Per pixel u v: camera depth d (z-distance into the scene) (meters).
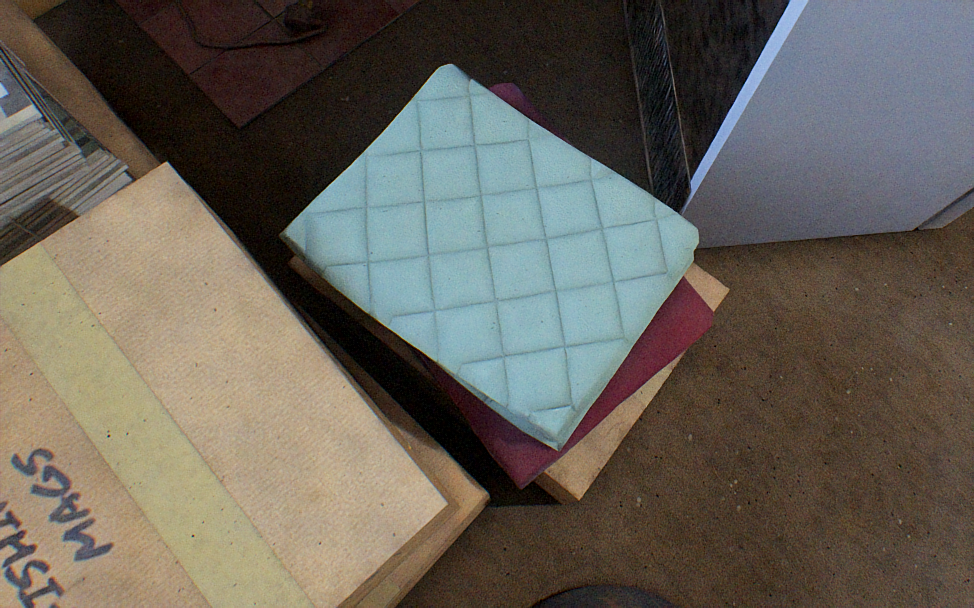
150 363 0.640
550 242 0.811
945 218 1.293
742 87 0.827
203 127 1.256
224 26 1.322
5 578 0.573
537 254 0.805
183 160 1.232
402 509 0.624
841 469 1.186
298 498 0.618
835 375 1.239
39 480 0.599
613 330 0.784
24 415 0.614
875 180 1.080
